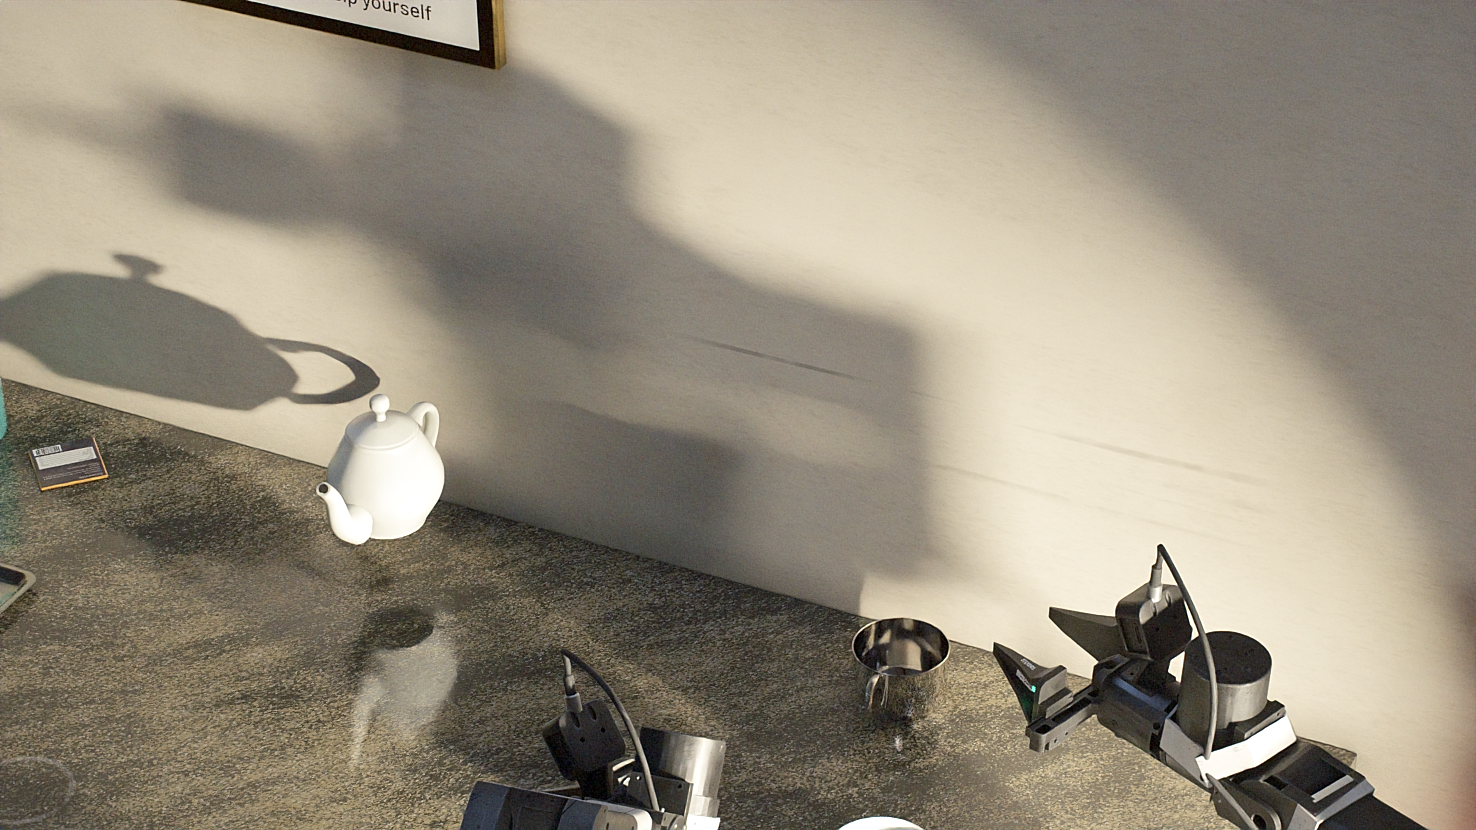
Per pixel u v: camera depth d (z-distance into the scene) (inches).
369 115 121.50
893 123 111.74
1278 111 105.20
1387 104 103.43
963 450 116.99
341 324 127.03
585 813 87.67
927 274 114.07
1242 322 109.50
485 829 87.93
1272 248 107.67
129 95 126.18
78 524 128.08
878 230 114.09
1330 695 115.12
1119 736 101.71
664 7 113.54
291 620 122.89
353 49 120.36
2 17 127.13
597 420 123.71
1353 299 107.26
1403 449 109.12
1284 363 109.54
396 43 118.40
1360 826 96.34
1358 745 115.62
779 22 111.80
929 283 114.22
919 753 116.07
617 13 114.52
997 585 119.20
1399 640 112.78
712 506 123.27
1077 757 115.75
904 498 119.15
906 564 120.56
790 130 113.70
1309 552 112.67
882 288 115.18
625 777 103.94
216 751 116.79
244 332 129.47
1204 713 98.12
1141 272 110.28
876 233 114.18
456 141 120.31
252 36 122.14
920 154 111.86
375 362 127.20
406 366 126.60
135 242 129.72
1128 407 113.07
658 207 117.74
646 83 115.39
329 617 123.00
